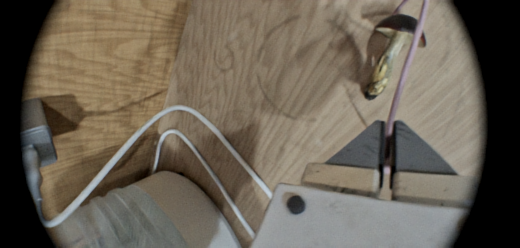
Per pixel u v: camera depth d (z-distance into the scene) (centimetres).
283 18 19.4
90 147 31.9
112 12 20.3
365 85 16.6
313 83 19.3
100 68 24.0
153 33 26.0
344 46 16.7
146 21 24.1
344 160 8.5
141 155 44.7
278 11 19.5
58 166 29.1
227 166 30.7
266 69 22.1
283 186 7.2
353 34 16.1
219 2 23.5
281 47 20.3
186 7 26.6
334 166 8.0
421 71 13.8
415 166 7.0
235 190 31.0
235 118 26.9
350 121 18.1
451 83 12.7
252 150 26.6
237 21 22.7
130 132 36.7
